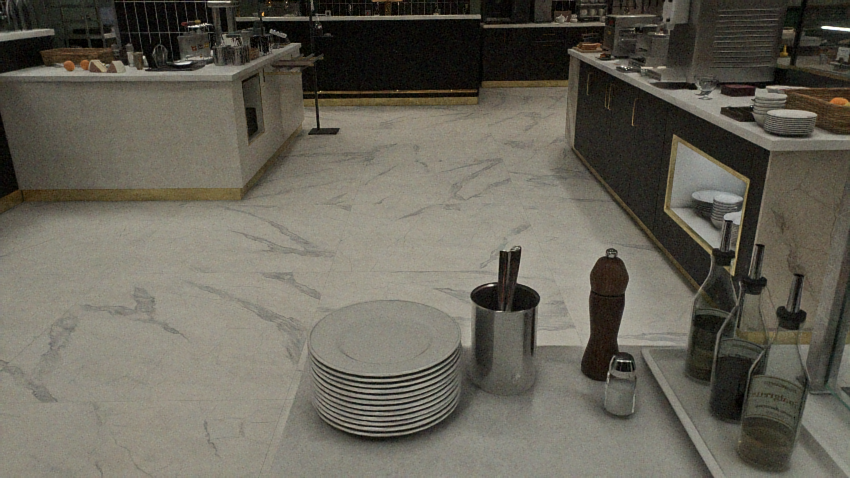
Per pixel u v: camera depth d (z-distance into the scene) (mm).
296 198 4925
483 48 9815
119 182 4840
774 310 2732
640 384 986
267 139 5608
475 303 938
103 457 2235
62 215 4619
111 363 2790
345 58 8469
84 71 4775
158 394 2572
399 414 849
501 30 9725
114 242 4117
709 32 3501
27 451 2273
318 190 5112
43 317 3191
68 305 3307
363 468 822
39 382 2667
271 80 5776
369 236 4157
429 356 862
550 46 9798
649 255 3809
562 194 4932
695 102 3257
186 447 2274
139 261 3825
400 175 5487
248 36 6308
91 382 2659
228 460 2208
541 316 3127
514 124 7418
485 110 8267
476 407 937
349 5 9990
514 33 9738
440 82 8563
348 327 951
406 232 4216
